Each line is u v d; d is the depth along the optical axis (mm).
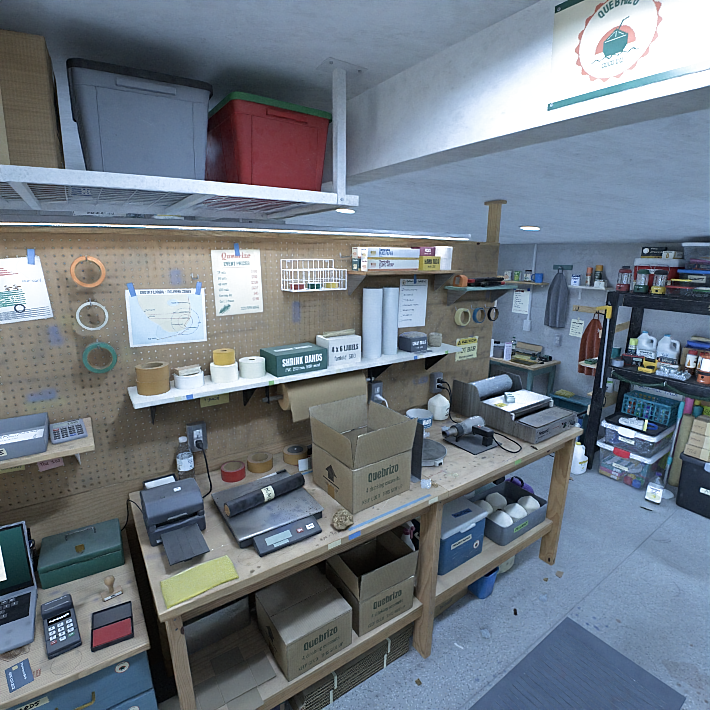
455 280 2259
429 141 1326
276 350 1704
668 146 1343
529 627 2001
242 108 1315
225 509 1374
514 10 1006
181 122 1216
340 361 1828
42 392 1349
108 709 1107
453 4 991
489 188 2200
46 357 1336
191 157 1260
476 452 1922
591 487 3262
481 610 2108
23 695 945
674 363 3103
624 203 2188
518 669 1779
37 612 1186
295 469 1775
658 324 3450
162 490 1340
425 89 1308
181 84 1174
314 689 1557
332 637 1525
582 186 1959
